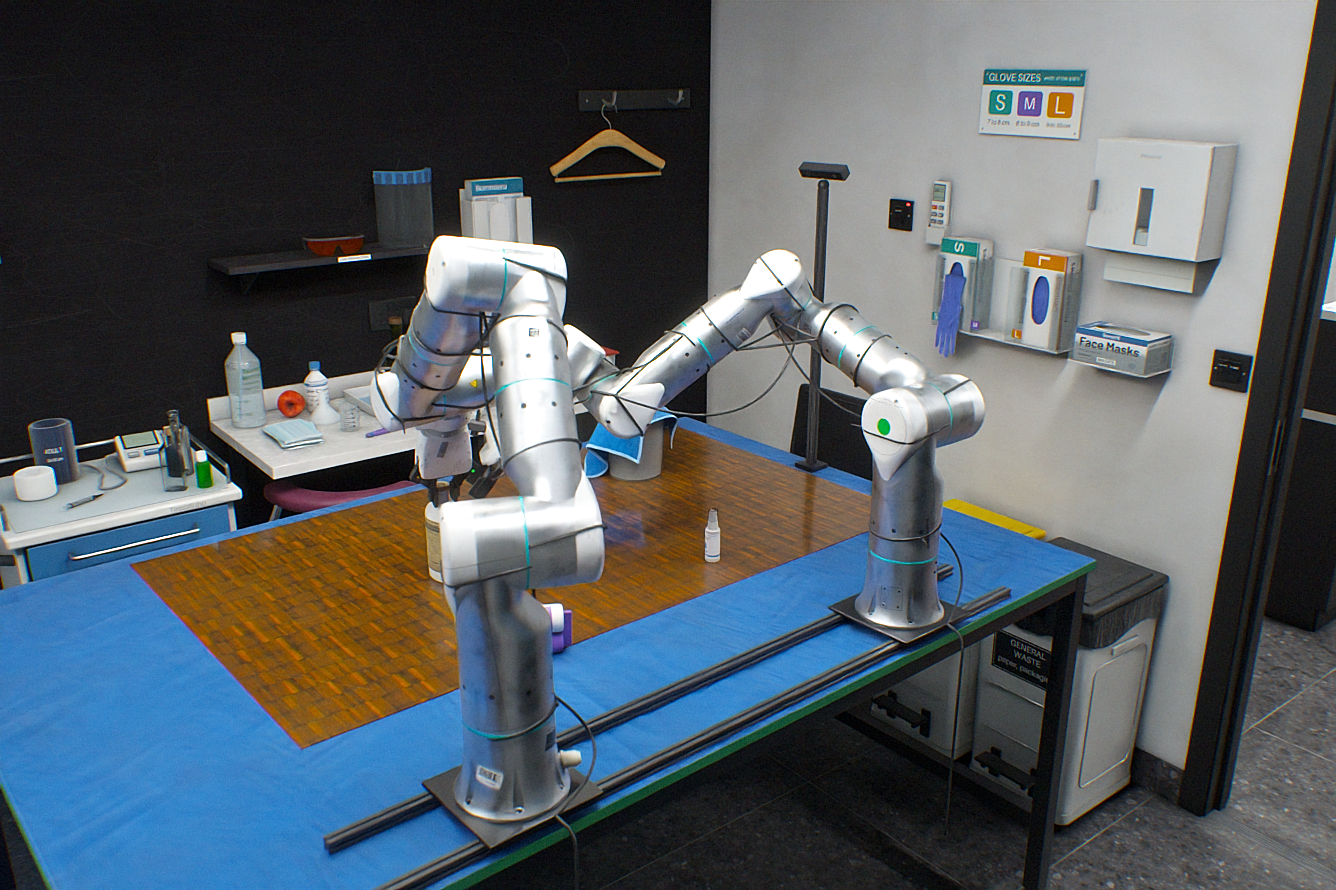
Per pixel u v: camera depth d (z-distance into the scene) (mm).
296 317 3151
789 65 3518
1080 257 2848
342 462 2828
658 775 1647
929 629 2013
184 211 2900
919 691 3107
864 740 3225
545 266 1591
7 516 2483
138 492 2621
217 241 2969
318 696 1845
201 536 2625
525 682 1465
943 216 3139
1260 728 3285
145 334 2918
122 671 1924
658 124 3733
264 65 2928
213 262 2928
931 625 2025
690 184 3878
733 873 2699
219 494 2623
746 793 2992
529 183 3494
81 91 2690
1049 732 2478
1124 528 2919
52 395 2821
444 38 3207
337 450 2841
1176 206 2524
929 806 2941
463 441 2120
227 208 2963
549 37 3408
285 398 3060
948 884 2664
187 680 1896
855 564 2333
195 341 3000
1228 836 2830
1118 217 2638
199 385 3036
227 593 2198
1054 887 2655
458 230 3387
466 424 2133
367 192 3184
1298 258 2440
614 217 3720
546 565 1418
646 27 3608
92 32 2673
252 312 3072
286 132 3006
